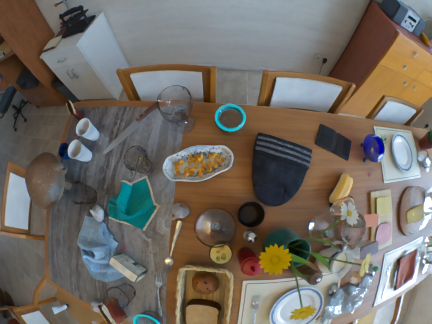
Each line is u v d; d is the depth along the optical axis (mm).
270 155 637
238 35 1439
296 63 1648
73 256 498
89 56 1151
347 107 1443
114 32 1384
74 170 652
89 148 693
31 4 751
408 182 589
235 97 1685
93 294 436
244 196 619
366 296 397
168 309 445
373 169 634
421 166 613
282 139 661
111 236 537
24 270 861
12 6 534
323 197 605
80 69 1223
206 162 662
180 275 448
